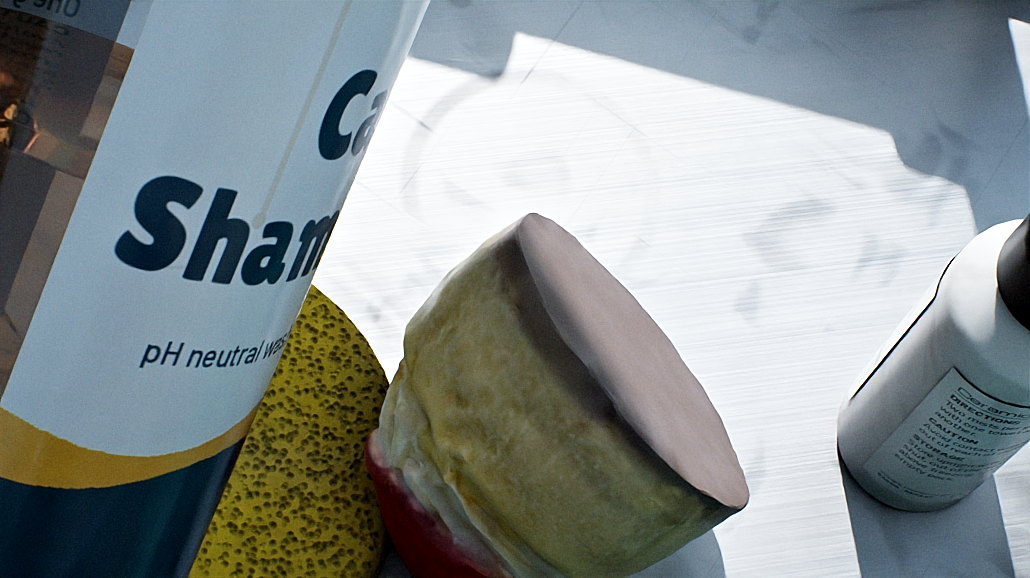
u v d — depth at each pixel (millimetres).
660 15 588
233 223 328
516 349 469
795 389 556
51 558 339
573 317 478
